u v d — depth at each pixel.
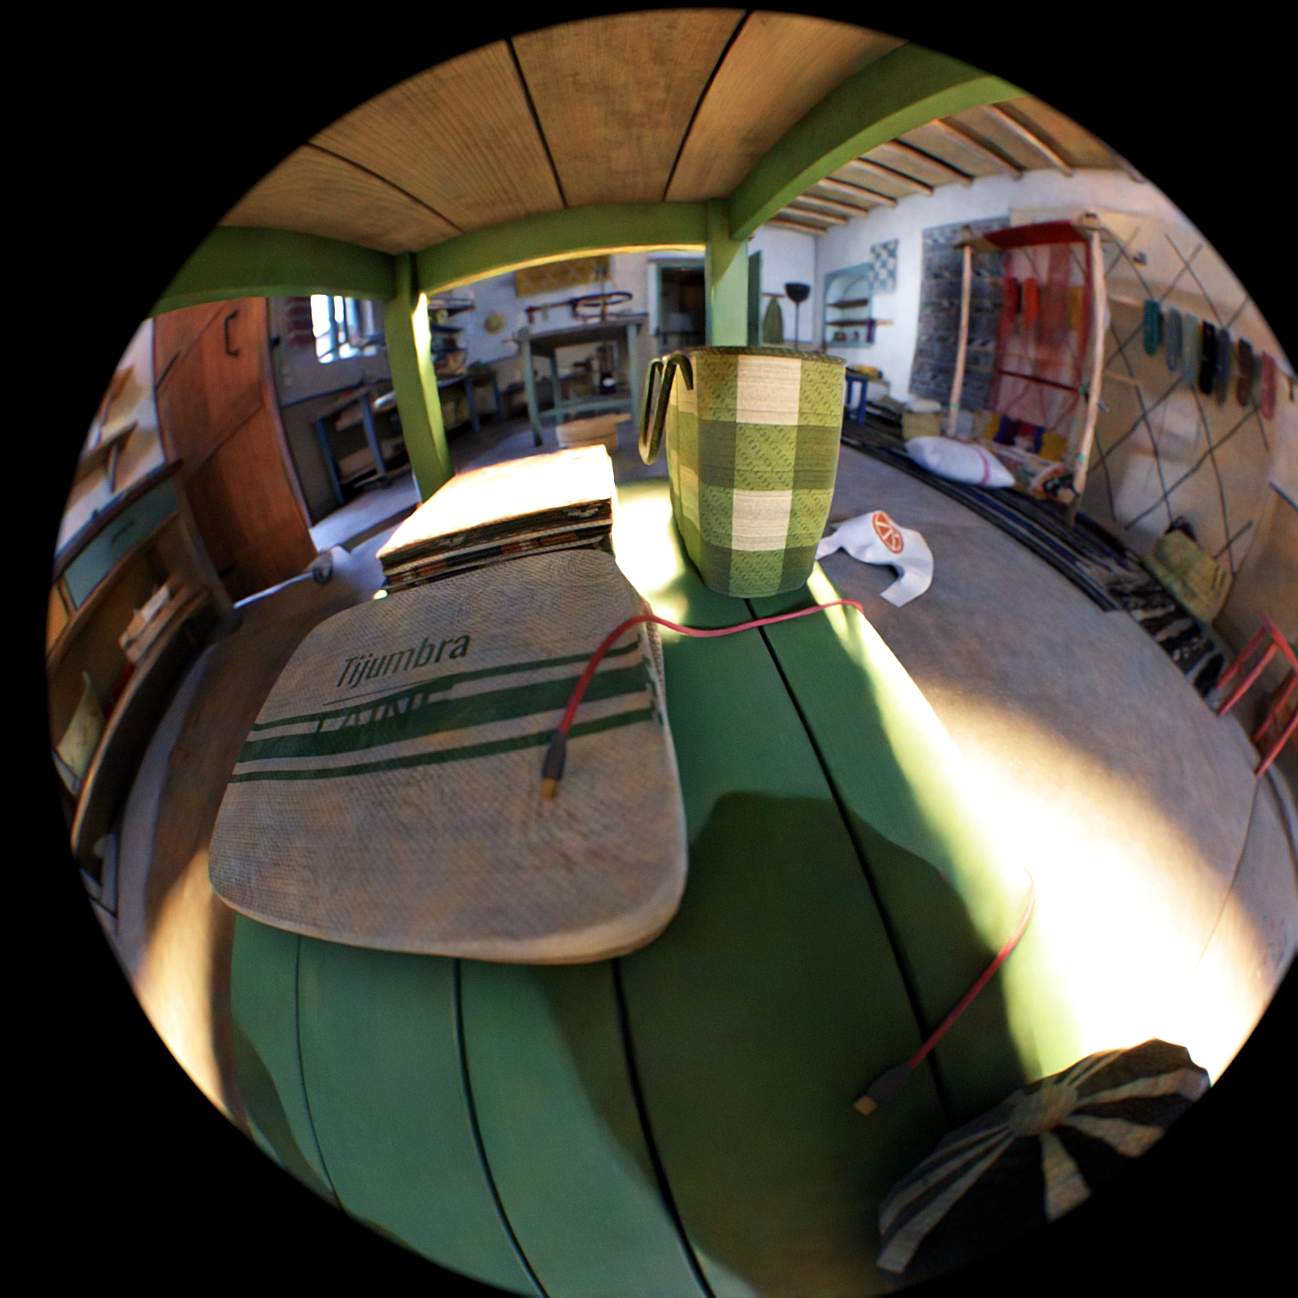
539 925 0.099
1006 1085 0.059
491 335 3.396
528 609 0.230
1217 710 0.377
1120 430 1.034
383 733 0.155
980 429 1.730
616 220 0.274
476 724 0.159
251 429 0.477
